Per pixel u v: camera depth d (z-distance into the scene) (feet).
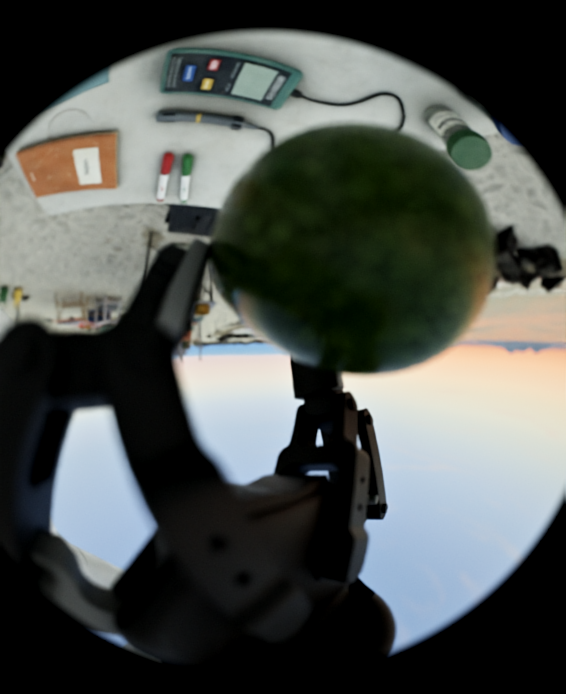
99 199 0.725
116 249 4.595
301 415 0.251
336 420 0.202
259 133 0.534
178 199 1.026
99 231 3.348
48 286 5.112
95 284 6.938
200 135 0.501
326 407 0.228
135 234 4.121
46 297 6.164
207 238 5.216
